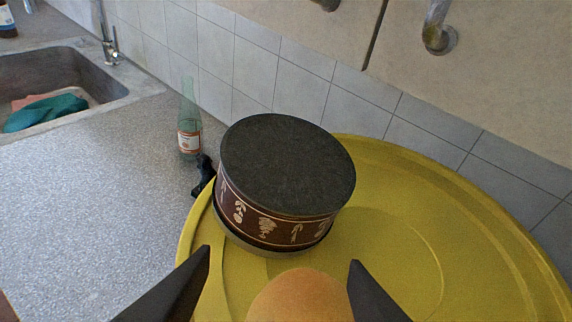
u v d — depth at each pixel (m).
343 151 0.274
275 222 0.222
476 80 0.215
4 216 0.656
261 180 0.226
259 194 0.216
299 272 0.176
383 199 0.329
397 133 0.642
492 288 0.272
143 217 0.705
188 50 0.968
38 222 0.657
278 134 0.267
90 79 1.236
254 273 0.249
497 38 0.198
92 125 0.906
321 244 0.278
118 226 0.679
